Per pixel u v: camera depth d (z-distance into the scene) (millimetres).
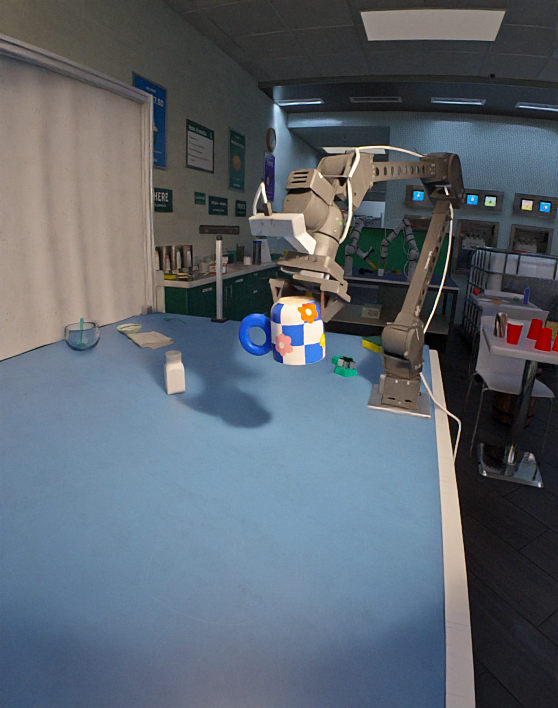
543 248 5260
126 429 812
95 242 1516
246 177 4745
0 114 1031
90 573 460
